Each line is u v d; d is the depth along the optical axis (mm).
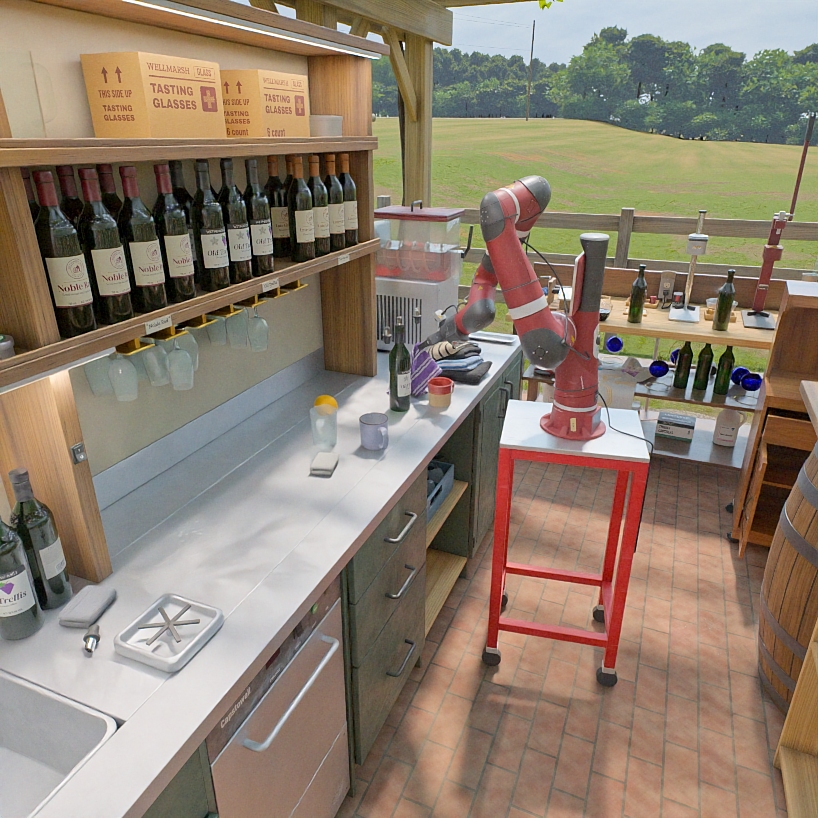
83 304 1216
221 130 1512
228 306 1592
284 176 2114
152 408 1722
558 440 1968
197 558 1437
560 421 2005
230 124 1686
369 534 1581
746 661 2343
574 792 1879
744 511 2656
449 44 4126
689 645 2411
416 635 2128
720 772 1943
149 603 1302
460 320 2081
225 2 1370
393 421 2116
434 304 2584
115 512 1611
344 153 2199
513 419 2111
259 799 1342
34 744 1180
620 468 1895
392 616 1871
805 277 3154
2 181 1039
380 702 1891
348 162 2109
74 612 1237
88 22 1380
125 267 1302
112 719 1052
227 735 1187
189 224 1606
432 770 1939
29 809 1119
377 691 1851
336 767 1715
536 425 2068
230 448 1934
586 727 2079
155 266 1367
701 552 2939
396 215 2534
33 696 1113
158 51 1561
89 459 1556
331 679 1591
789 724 1887
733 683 2250
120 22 1453
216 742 1157
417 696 2187
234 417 2064
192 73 1405
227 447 1940
